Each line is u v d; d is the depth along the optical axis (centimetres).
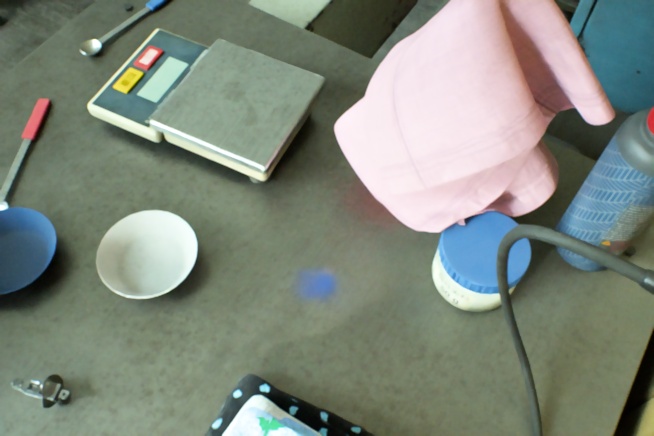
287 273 53.3
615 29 71.2
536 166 50.4
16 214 54.3
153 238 54.8
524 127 42.4
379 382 48.6
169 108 56.8
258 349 49.8
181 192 57.5
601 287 53.0
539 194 51.6
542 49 42.0
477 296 48.9
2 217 54.1
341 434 44.3
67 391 46.2
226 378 48.6
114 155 59.5
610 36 72.2
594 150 141.9
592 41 73.9
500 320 51.3
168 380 48.4
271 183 58.1
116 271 52.8
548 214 56.7
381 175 52.0
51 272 53.1
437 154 44.6
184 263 53.5
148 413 47.1
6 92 63.5
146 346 49.8
